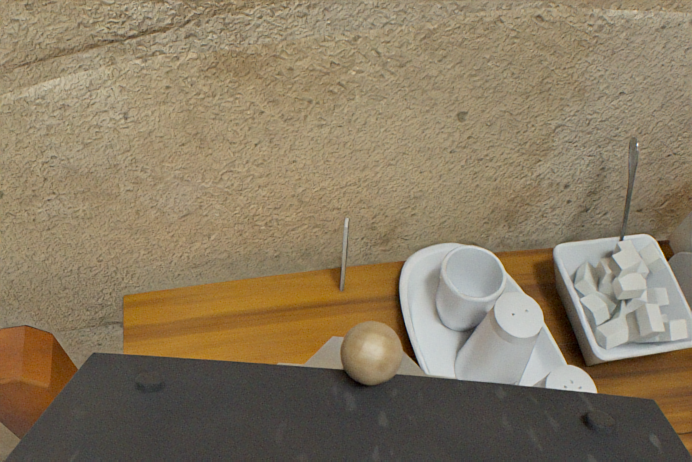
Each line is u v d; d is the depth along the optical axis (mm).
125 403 122
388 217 381
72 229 426
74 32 277
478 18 232
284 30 264
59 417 121
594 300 299
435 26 243
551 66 244
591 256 311
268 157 347
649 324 262
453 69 264
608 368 306
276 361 396
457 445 93
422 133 309
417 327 363
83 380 133
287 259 438
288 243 421
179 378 128
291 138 330
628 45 215
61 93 315
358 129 316
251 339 409
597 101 254
